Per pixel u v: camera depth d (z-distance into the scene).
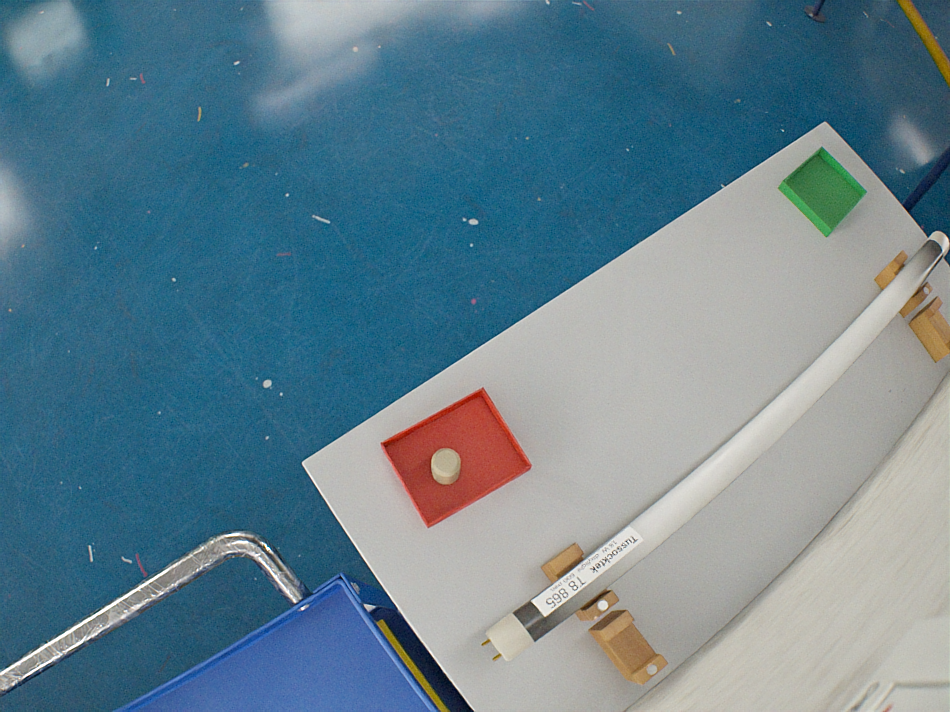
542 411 0.532
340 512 0.495
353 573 1.363
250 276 1.624
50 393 1.482
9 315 1.560
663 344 0.558
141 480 1.415
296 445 1.466
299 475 1.440
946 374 0.558
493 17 2.019
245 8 2.027
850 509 0.481
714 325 0.567
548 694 0.447
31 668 0.485
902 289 0.528
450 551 0.487
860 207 0.629
